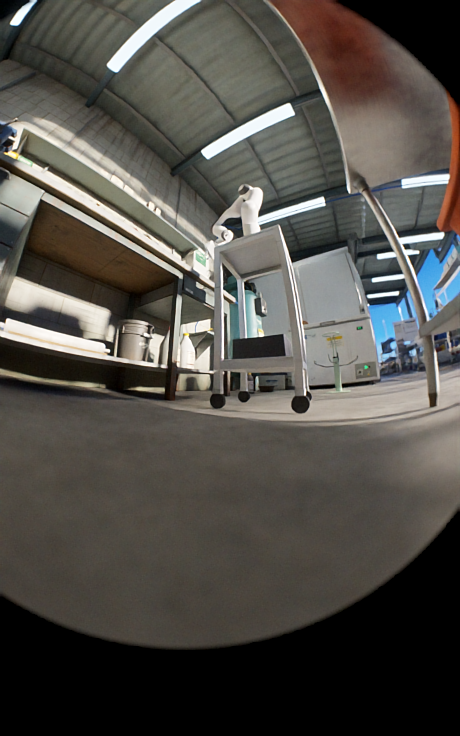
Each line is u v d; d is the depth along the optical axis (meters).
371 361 1.697
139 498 0.137
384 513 0.055
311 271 3.201
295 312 0.710
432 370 0.268
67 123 1.421
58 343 0.708
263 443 0.315
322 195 2.503
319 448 0.248
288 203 2.926
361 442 0.224
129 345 1.101
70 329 1.275
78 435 0.286
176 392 1.699
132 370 1.594
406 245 3.255
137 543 0.078
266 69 1.141
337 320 2.124
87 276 1.452
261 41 0.821
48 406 0.447
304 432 0.358
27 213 0.621
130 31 0.805
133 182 2.045
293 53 0.854
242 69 1.209
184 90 1.569
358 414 0.431
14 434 0.206
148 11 0.568
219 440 0.345
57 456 0.187
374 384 1.574
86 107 1.622
